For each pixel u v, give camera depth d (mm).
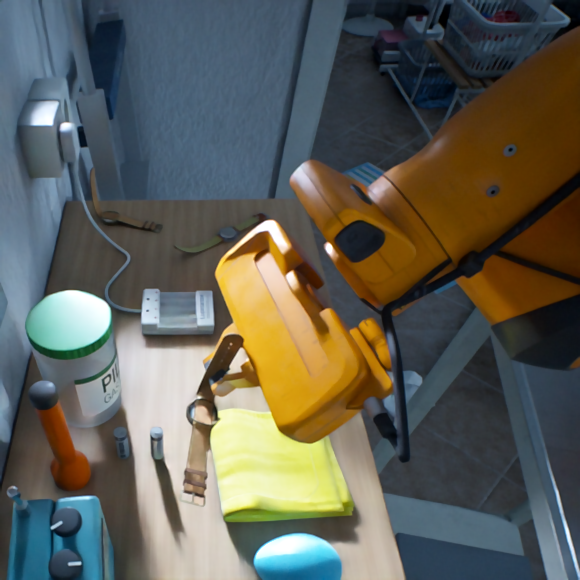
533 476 524
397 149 2558
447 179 286
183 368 626
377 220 285
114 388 547
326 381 324
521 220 281
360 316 1857
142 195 1142
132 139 1194
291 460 532
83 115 787
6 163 554
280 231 388
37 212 683
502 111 268
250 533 496
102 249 773
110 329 486
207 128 1223
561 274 308
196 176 1329
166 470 541
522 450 550
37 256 684
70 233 800
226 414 557
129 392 606
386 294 320
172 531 500
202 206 833
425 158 298
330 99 2914
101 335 470
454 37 2427
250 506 479
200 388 436
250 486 494
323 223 282
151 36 1066
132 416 584
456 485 1441
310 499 503
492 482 1443
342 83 3036
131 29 1056
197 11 1027
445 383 819
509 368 604
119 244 779
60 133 615
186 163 1299
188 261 749
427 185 291
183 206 835
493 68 2215
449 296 1906
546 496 496
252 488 492
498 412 1586
